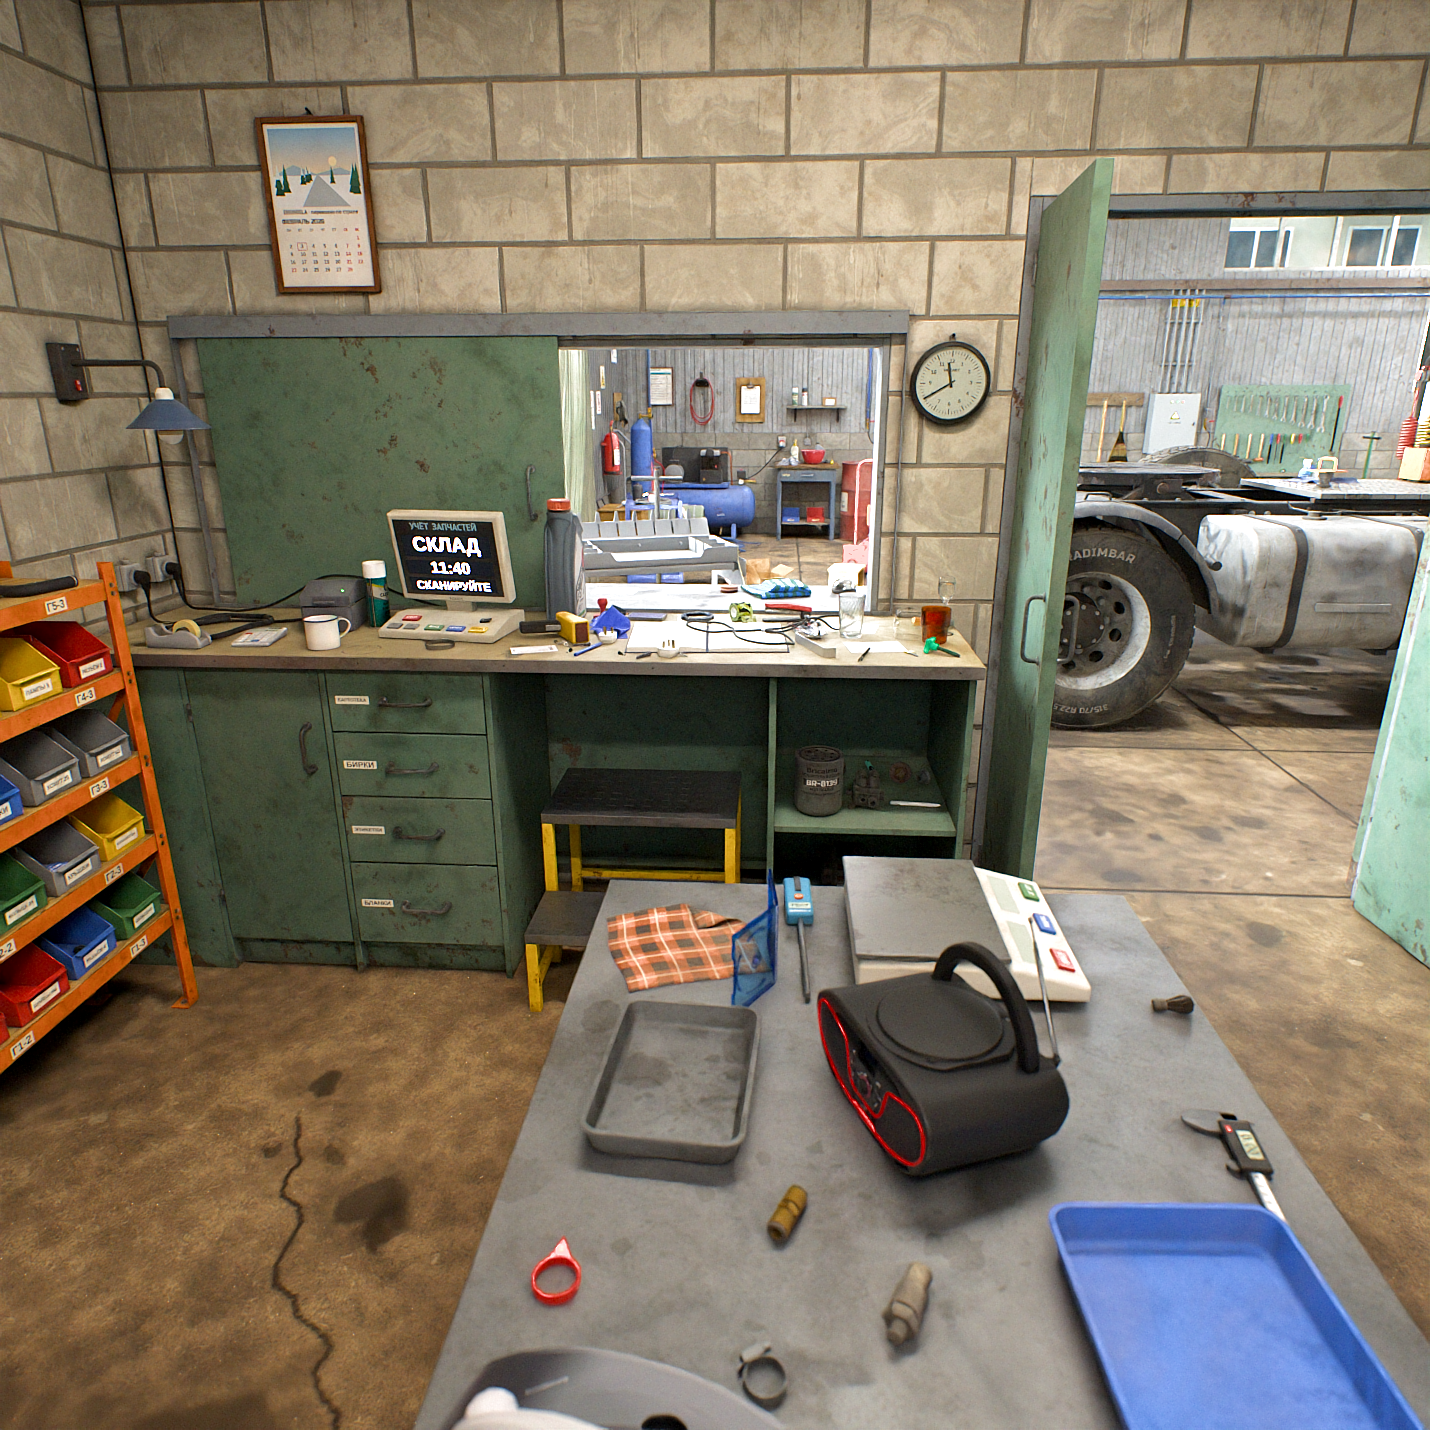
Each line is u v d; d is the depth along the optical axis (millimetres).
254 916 2749
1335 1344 757
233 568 2991
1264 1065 2390
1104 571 4541
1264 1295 812
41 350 2453
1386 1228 1921
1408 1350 769
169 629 2672
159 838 2483
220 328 2763
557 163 2607
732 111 2536
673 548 4093
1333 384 10792
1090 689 4727
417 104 2583
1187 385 10894
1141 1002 1212
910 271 2627
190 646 2520
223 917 2757
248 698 2538
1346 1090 2303
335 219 2677
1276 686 5520
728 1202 912
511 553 2916
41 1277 1820
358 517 2914
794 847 3182
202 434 2899
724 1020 1150
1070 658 2344
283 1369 1647
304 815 2636
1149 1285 821
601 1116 1012
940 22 2443
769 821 2545
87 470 2629
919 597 2904
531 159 2605
